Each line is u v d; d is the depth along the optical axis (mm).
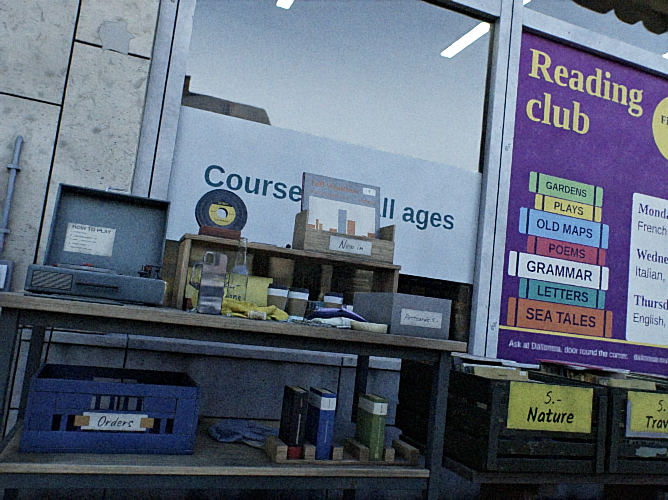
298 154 2797
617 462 1795
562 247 3329
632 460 1826
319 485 1470
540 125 3335
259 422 1973
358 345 1535
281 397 2418
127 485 1311
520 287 3204
